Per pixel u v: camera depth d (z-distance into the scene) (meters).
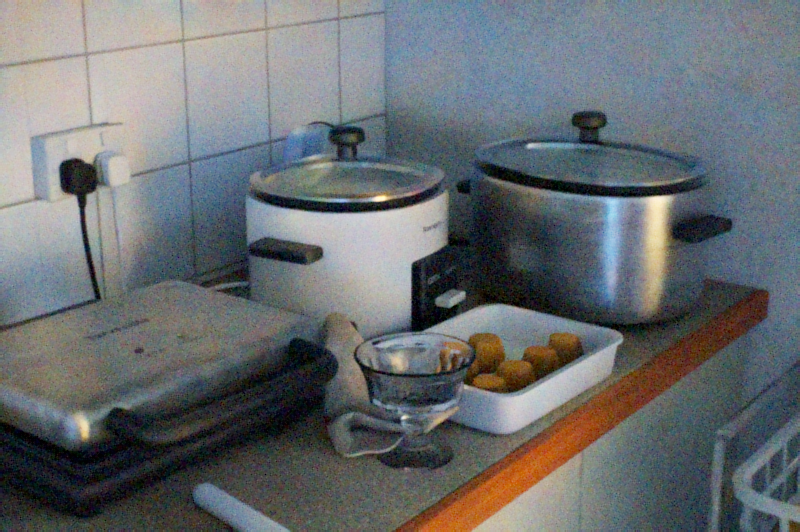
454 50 1.840
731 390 1.655
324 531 1.040
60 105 1.440
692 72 1.633
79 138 1.434
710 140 1.641
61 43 1.426
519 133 1.808
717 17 1.596
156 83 1.551
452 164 1.890
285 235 1.390
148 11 1.521
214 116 1.641
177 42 1.567
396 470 1.146
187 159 1.615
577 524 1.344
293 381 1.111
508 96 1.804
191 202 1.634
